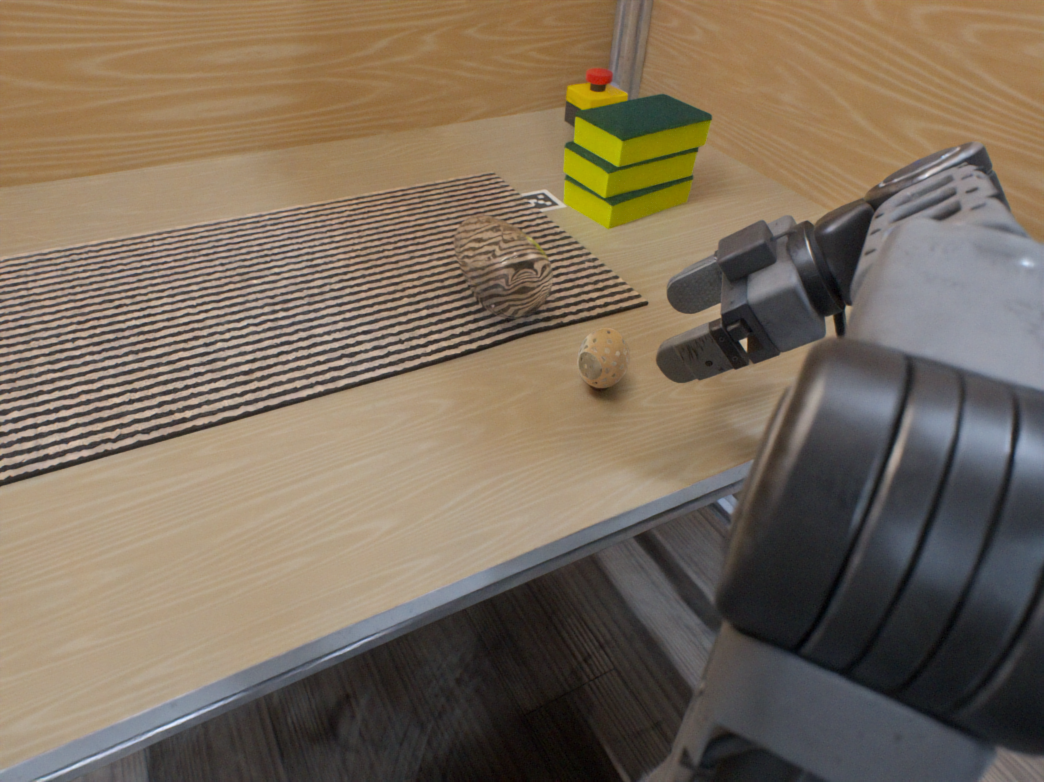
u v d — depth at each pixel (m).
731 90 1.021
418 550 0.501
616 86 1.172
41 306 0.698
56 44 0.833
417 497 0.537
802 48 0.903
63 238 0.805
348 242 0.817
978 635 0.173
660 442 0.592
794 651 0.227
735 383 0.655
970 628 0.174
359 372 0.641
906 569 0.178
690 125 0.856
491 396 0.628
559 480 0.556
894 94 0.816
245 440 0.576
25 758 0.390
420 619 0.509
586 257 0.811
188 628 0.450
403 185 0.944
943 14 0.749
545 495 0.544
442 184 0.942
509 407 0.618
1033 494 0.172
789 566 0.189
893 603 0.181
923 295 0.243
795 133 0.946
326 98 1.006
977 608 0.172
